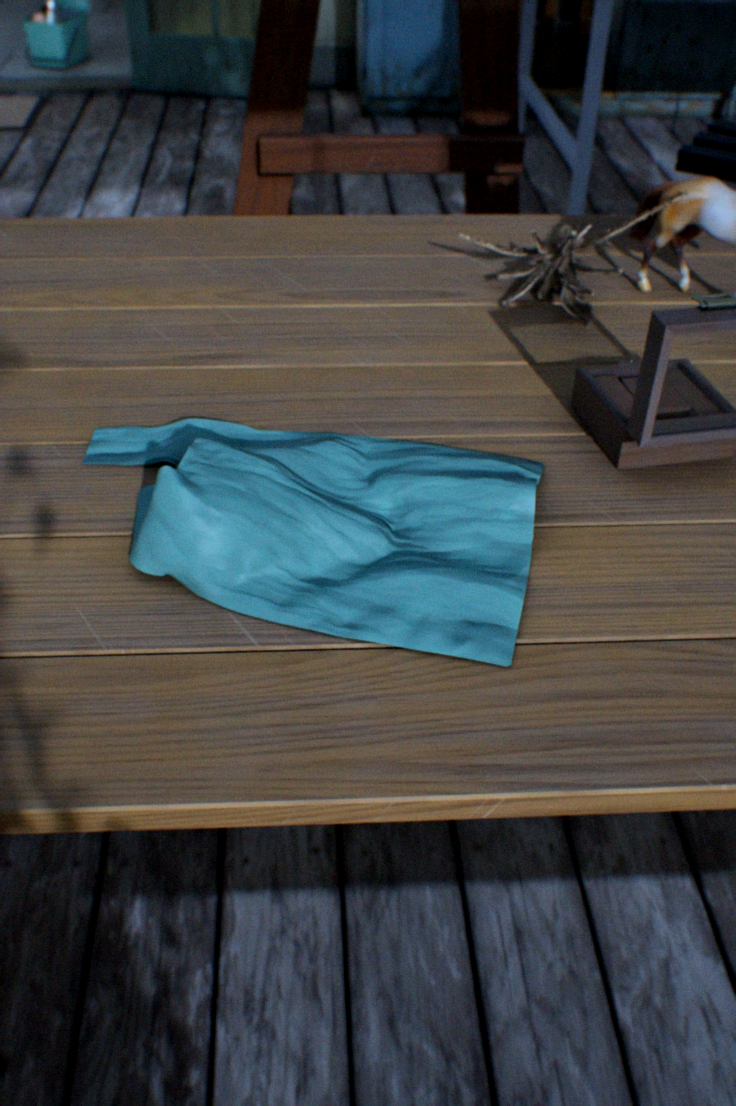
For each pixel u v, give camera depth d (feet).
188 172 11.869
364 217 4.322
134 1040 4.136
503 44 6.974
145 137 12.817
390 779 2.056
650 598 2.487
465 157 7.272
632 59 13.232
